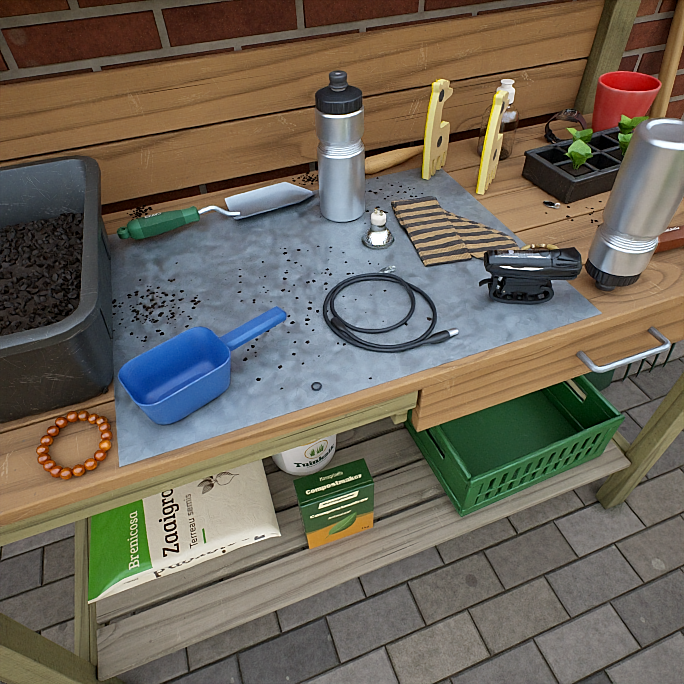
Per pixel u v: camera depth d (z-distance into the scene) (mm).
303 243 765
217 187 955
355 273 710
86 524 1167
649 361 1732
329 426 614
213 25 775
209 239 781
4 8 677
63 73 749
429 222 778
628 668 1113
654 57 1111
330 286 691
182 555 1022
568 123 1033
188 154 855
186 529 1054
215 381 533
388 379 573
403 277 700
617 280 626
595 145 905
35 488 492
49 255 657
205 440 524
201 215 830
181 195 940
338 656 1152
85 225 580
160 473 519
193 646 1171
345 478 981
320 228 792
